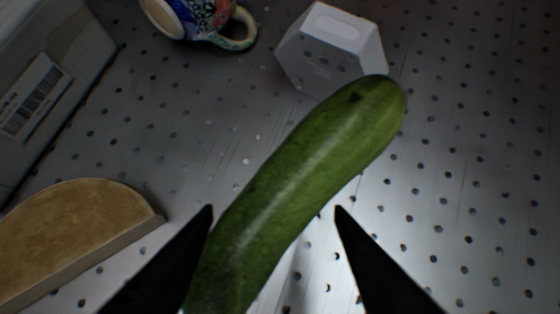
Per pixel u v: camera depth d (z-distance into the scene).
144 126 0.288
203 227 0.146
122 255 0.246
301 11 0.341
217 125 0.289
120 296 0.088
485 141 0.283
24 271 0.214
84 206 0.232
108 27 0.332
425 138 0.284
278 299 0.235
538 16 0.339
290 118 0.292
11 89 0.229
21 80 0.234
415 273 0.242
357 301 0.244
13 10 0.222
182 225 0.255
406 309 0.084
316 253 0.247
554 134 0.286
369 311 0.106
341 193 0.265
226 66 0.313
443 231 0.253
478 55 0.319
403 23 0.335
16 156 0.253
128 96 0.300
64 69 0.267
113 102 0.297
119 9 0.341
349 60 0.225
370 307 0.105
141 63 0.314
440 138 0.284
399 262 0.245
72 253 0.218
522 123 0.290
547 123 0.290
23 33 0.225
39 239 0.222
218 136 0.285
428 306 0.085
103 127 0.288
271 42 0.325
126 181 0.268
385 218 0.257
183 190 0.266
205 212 0.154
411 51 0.321
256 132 0.286
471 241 0.252
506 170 0.280
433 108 0.296
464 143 0.283
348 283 0.239
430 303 0.087
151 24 0.333
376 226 0.255
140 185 0.267
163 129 0.287
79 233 0.224
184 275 0.115
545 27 0.333
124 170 0.272
